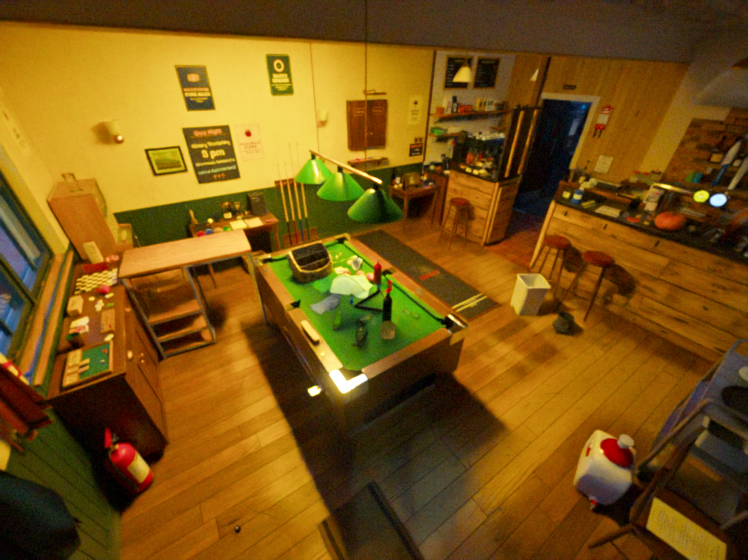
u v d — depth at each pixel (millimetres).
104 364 1889
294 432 2496
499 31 2059
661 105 4232
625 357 3203
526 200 6689
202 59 3266
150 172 3479
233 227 3849
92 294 2473
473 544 1924
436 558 1866
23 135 2736
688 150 4080
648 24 2919
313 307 2555
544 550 1905
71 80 2836
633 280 3494
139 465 2048
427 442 2445
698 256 2986
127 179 3397
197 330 3101
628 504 2114
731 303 2898
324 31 1502
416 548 1896
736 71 1376
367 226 5576
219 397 2748
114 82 2992
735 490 2014
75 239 2903
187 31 1240
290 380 2908
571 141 6702
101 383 1817
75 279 2641
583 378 2976
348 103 4267
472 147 5642
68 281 2562
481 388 2866
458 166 5078
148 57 3038
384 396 2172
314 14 1447
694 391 2241
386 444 2427
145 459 2309
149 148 3361
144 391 2206
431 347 2189
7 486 1065
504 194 4683
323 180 2447
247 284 4171
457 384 2898
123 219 3548
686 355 3238
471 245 5190
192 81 3304
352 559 1851
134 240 3421
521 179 6253
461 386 2881
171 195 3695
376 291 2709
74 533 1300
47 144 2944
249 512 2045
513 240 5365
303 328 2299
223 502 2089
